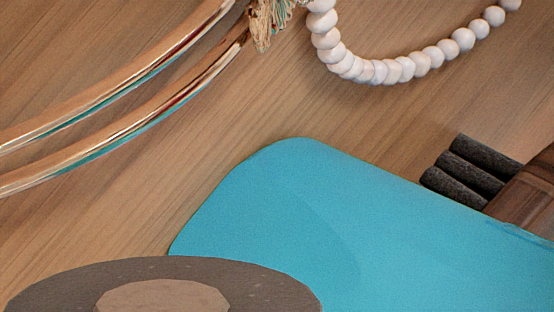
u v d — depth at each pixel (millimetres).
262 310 99
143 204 326
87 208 308
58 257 310
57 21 260
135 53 287
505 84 466
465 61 427
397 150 427
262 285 103
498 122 483
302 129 368
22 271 302
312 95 360
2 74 257
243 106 335
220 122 331
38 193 289
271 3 300
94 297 101
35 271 306
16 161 277
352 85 375
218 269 106
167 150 320
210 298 100
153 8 282
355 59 356
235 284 103
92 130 291
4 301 304
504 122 488
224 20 306
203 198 347
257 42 295
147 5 280
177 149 323
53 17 259
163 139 315
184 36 270
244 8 309
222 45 291
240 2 306
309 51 345
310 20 330
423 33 391
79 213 306
